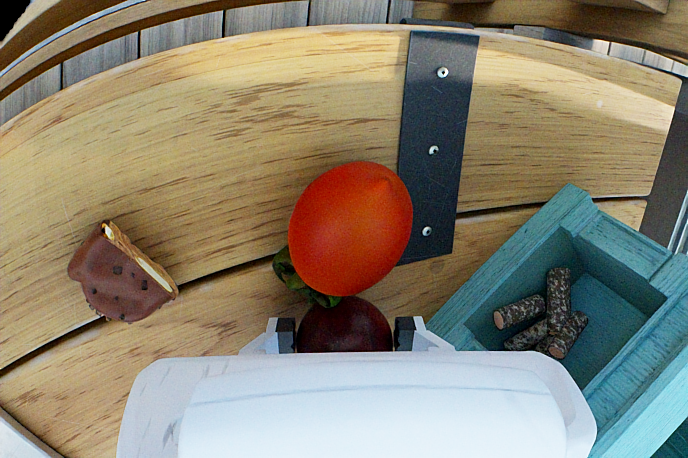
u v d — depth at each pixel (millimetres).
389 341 228
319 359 172
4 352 100
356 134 180
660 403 217
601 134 276
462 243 271
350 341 206
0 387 103
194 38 369
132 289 134
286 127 155
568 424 168
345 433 57
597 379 239
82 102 78
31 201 83
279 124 152
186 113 119
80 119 82
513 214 282
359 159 191
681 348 218
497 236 286
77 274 111
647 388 219
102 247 112
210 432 50
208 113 126
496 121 223
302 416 56
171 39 343
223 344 203
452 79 187
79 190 101
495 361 202
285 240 193
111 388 163
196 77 111
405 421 61
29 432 126
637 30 316
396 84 174
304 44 132
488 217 271
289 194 179
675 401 233
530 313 303
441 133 207
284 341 200
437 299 290
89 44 176
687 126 486
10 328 99
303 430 55
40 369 122
